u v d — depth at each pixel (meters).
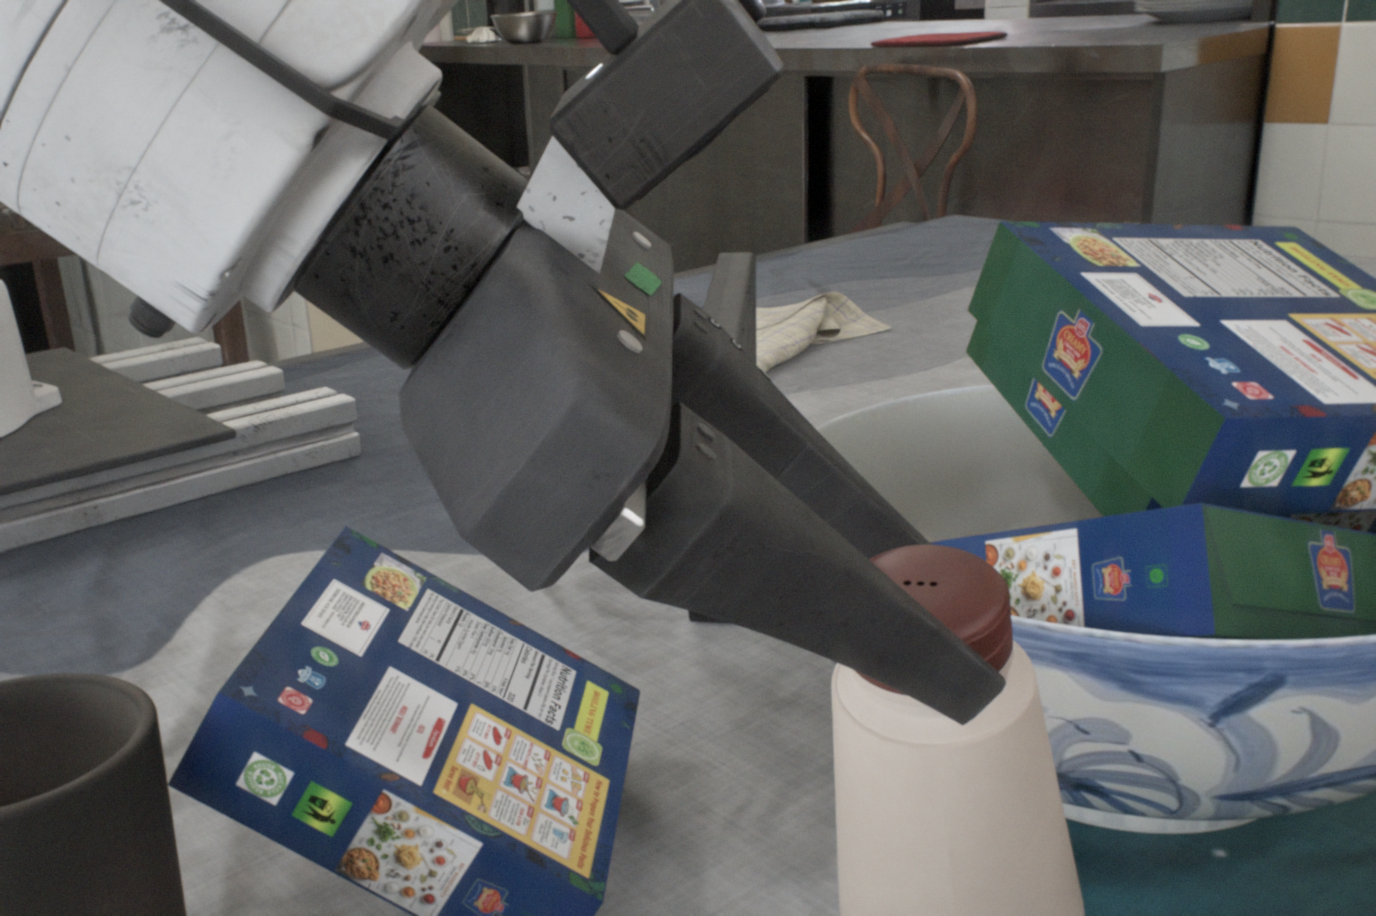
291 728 0.416
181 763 0.423
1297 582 0.424
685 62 0.269
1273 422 0.421
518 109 3.986
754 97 0.272
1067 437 0.518
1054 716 0.426
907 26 3.151
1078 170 2.381
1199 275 0.499
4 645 0.689
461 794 0.430
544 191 0.288
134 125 0.256
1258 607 0.409
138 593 0.738
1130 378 0.450
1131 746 0.422
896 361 1.077
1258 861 0.479
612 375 0.248
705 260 3.083
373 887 0.430
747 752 0.556
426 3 0.280
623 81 0.271
